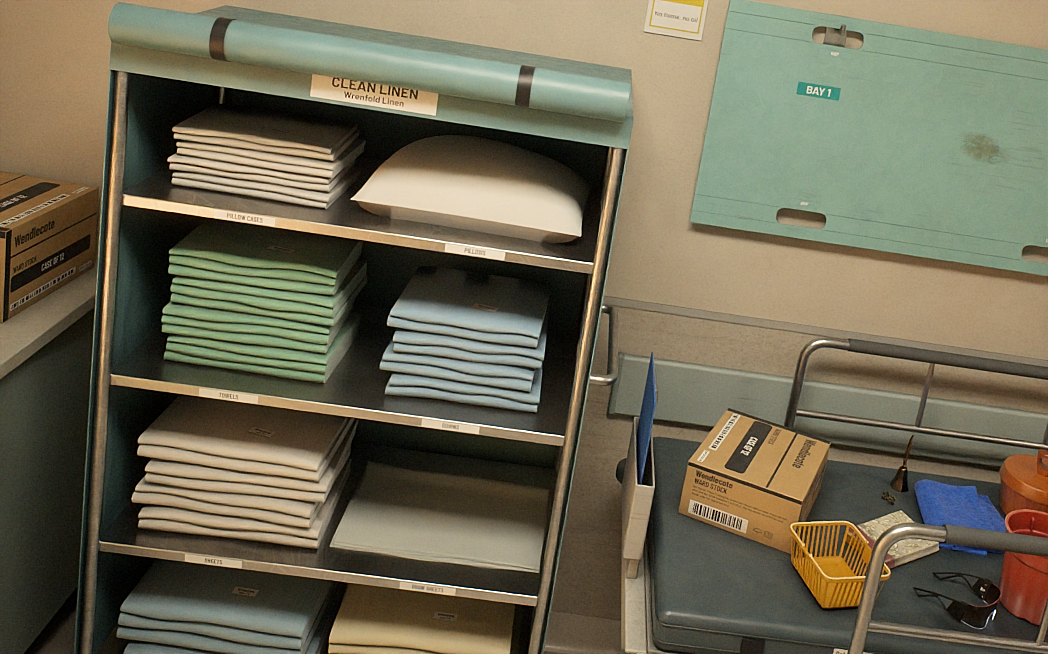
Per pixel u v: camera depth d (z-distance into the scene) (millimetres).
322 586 2270
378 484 2352
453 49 2229
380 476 2377
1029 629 1947
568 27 2391
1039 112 2428
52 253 2255
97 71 2384
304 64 1770
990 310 2569
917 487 2338
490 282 2239
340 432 2231
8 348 2021
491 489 2398
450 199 1978
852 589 1972
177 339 2022
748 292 2542
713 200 2447
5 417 2058
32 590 2293
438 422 1990
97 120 2409
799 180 2443
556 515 2022
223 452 2062
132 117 1926
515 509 2347
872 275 2541
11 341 2049
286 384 2023
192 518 2076
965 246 2488
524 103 1799
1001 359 2592
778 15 2365
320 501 2091
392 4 2370
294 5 2364
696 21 2391
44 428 2228
